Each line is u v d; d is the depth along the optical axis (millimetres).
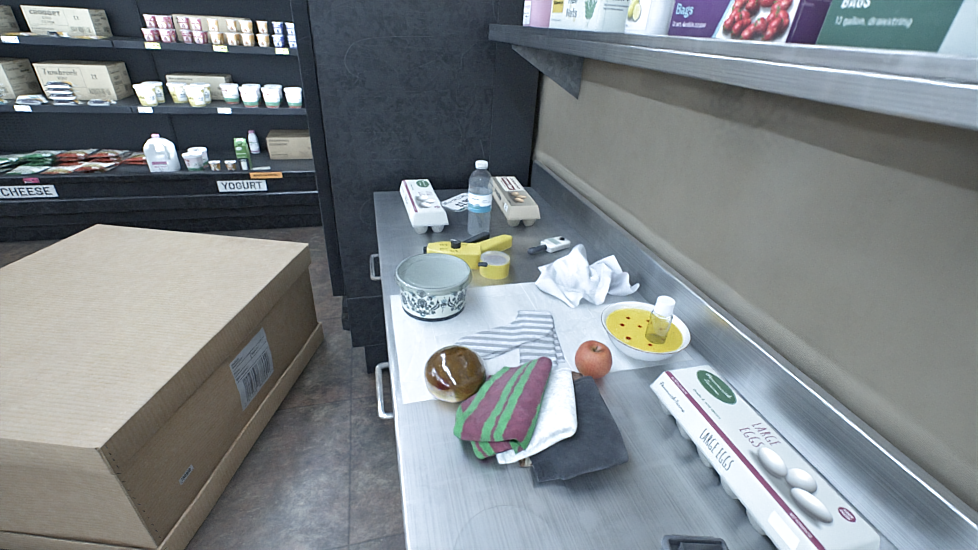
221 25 2969
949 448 504
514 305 933
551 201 1452
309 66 1379
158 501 1201
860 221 577
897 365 549
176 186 2911
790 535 477
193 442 1319
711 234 834
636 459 615
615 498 562
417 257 933
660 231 983
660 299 743
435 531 512
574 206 1289
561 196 1372
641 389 736
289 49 2922
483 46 1433
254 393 1609
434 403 683
